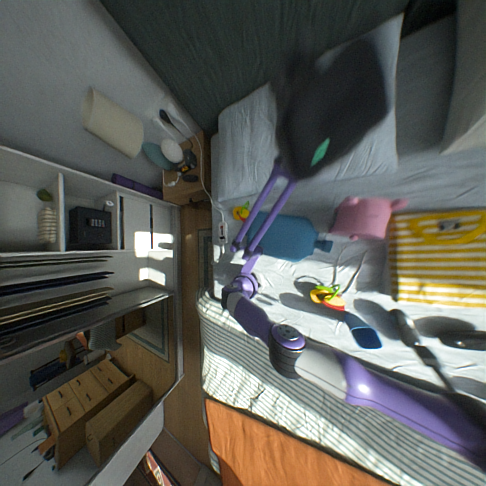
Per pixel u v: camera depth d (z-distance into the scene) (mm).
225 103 579
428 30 359
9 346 735
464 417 123
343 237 448
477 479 290
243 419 552
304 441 454
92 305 1062
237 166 504
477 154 324
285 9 351
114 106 559
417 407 134
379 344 344
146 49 421
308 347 195
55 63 496
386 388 149
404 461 340
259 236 287
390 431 346
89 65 503
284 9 350
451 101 322
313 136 101
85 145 893
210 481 1386
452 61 340
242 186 521
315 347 194
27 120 713
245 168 487
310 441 448
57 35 431
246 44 410
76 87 571
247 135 469
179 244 1620
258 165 462
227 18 362
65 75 531
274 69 105
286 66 100
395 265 371
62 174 842
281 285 548
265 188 261
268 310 574
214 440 616
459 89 305
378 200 316
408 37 378
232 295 367
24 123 730
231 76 487
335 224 399
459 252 313
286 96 106
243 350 559
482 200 321
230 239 659
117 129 579
